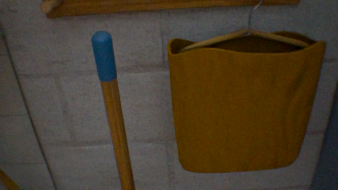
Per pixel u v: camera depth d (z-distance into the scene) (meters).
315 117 0.806
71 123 0.821
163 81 0.753
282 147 0.732
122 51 0.712
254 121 0.687
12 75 0.730
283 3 0.630
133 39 0.697
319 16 0.667
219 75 0.637
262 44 0.663
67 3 0.631
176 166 0.895
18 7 0.657
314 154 0.875
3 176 0.791
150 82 0.755
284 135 0.713
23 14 0.665
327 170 0.808
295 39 0.651
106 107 0.508
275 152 0.739
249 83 0.641
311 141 0.849
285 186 0.943
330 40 0.695
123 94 0.772
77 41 0.699
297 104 0.674
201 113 0.684
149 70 0.741
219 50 0.608
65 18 0.671
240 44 0.666
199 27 0.683
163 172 0.906
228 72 0.631
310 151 0.868
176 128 0.726
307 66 0.627
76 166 0.896
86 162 0.887
